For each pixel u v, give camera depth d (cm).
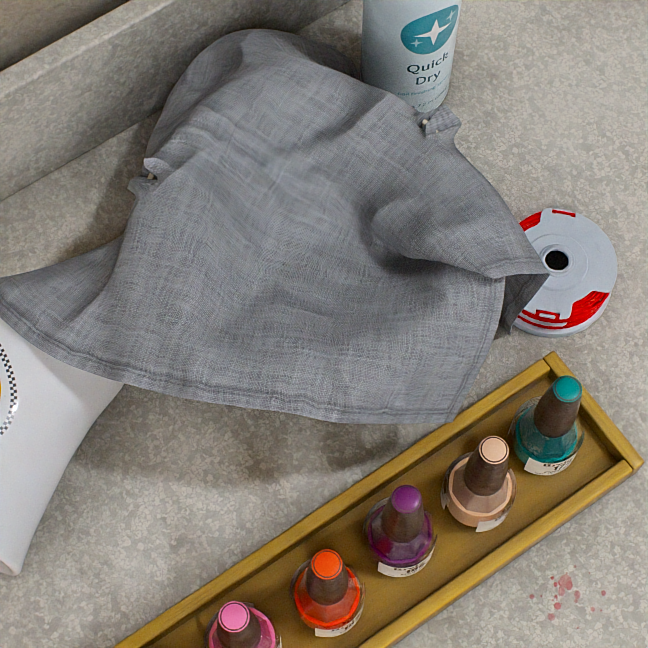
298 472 68.8
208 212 62.8
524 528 66.9
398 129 64.3
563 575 66.6
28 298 63.0
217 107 65.0
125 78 72.7
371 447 69.3
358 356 59.7
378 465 68.9
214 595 64.5
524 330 71.8
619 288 72.9
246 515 67.9
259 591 65.7
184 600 64.4
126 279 61.8
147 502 68.2
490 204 62.4
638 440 69.4
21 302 62.9
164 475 68.8
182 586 66.5
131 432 69.7
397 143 64.0
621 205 74.9
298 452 69.2
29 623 65.8
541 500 67.4
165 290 60.8
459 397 63.2
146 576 66.7
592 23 79.8
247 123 65.5
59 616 65.9
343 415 59.5
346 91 65.4
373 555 65.0
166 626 63.9
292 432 69.7
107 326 61.6
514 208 74.8
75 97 71.3
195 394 59.2
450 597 64.4
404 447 69.3
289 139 65.8
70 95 70.9
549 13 80.1
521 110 77.4
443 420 63.6
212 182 63.5
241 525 67.7
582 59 78.8
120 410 70.2
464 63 78.7
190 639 64.8
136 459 69.1
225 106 65.0
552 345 71.6
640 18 79.9
